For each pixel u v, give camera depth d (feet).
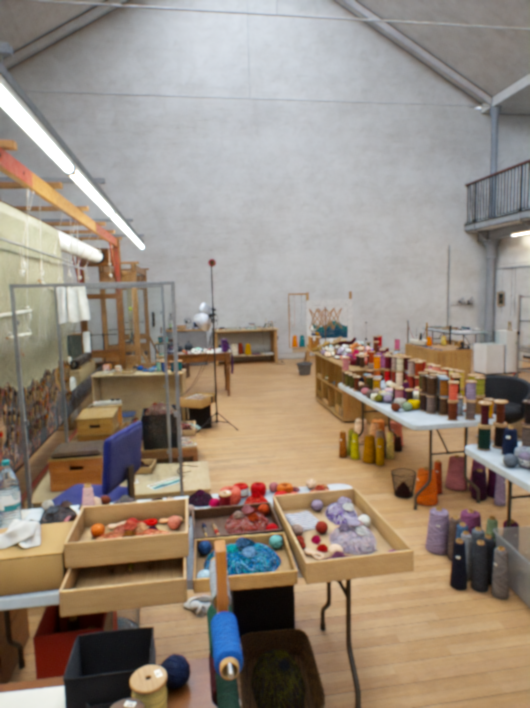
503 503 13.285
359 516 7.423
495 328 44.039
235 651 2.980
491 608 9.100
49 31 36.271
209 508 7.483
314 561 5.755
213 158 40.550
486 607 9.132
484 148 43.864
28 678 7.695
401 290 44.217
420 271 44.279
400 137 42.641
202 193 40.734
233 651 2.976
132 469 9.751
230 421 22.786
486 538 9.798
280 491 7.852
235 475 16.035
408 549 6.035
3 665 7.457
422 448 18.284
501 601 9.296
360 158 42.335
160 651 8.208
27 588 5.707
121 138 39.338
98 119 38.931
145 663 4.367
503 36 35.339
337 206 42.510
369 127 42.149
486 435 10.239
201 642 8.397
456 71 41.125
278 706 6.868
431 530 11.022
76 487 10.486
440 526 10.906
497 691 7.232
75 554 5.692
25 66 37.750
